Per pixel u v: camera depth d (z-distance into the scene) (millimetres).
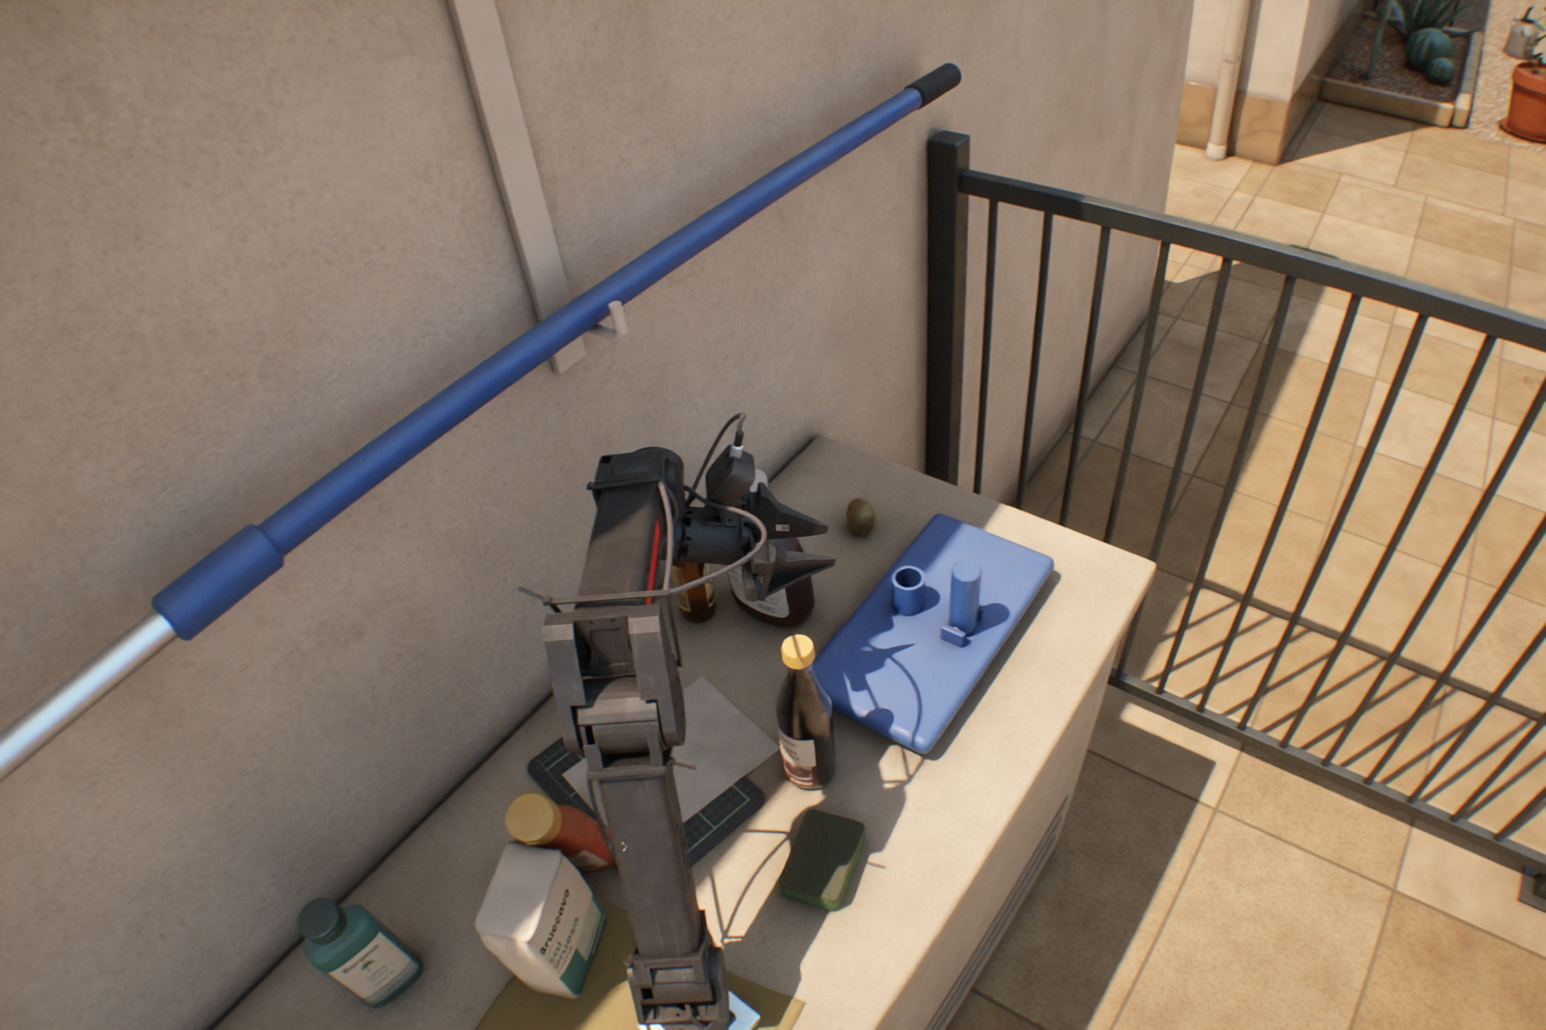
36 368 551
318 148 664
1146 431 2729
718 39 974
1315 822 1783
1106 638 1136
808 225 1254
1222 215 3686
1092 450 2689
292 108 634
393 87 695
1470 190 3761
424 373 833
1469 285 3186
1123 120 2214
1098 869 1779
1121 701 2063
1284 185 3866
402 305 785
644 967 738
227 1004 876
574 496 1069
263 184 639
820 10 1095
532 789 1057
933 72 1260
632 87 903
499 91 765
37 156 504
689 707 1122
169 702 722
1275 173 3960
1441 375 2803
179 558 690
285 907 907
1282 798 1834
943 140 1419
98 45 508
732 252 1141
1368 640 2095
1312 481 2508
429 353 829
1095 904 1727
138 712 699
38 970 680
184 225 602
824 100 1175
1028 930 1706
